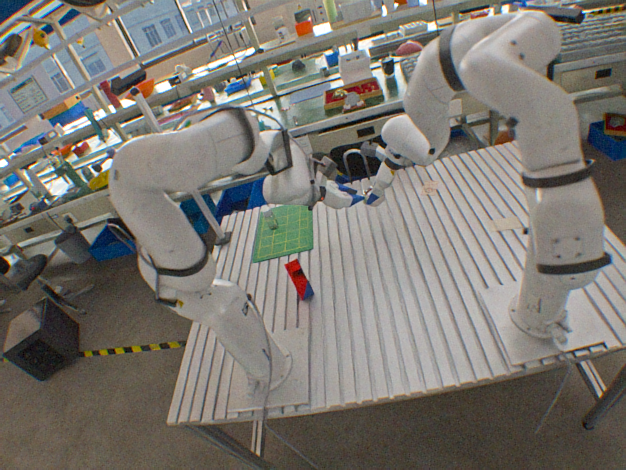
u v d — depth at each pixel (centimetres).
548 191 41.7
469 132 236.6
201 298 61.9
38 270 219.3
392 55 235.8
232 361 88.4
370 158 138.2
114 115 229.6
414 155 76.2
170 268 53.8
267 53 202.6
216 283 63.7
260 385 75.8
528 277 61.9
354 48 257.8
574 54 149.2
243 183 289.4
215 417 77.4
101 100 240.7
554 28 40.6
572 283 47.3
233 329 64.0
